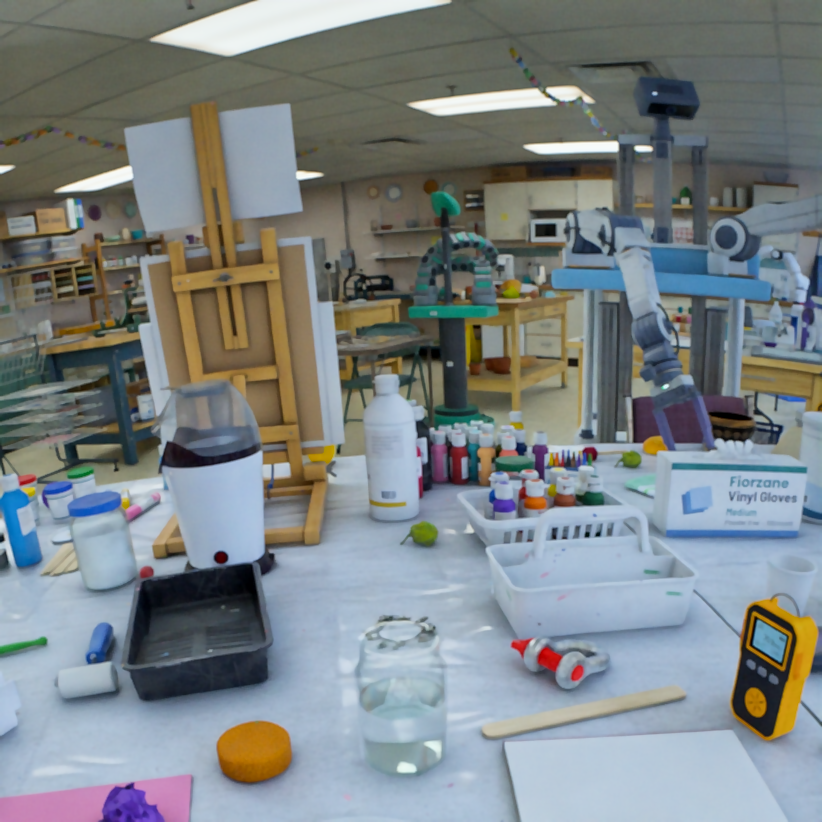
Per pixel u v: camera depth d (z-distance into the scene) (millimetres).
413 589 1040
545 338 7641
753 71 2904
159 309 1250
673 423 1774
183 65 2881
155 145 1051
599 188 6665
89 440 5109
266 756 691
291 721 786
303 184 8140
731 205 6236
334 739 752
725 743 674
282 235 9030
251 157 1074
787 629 627
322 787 689
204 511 1042
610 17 2381
